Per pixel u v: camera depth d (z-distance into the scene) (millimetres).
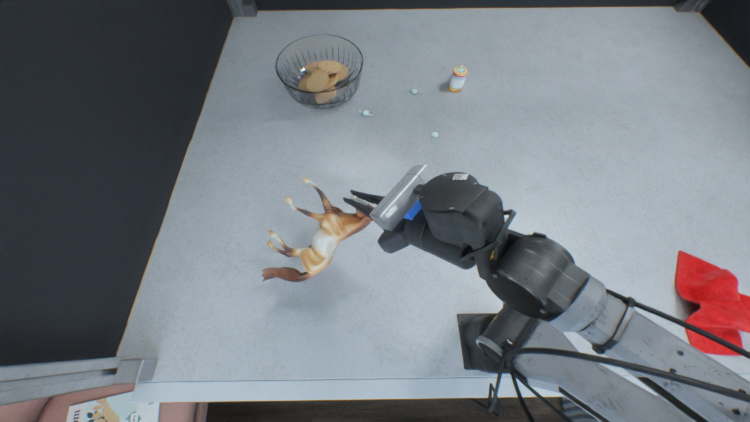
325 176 658
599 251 575
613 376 300
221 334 509
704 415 181
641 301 532
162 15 615
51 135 398
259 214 615
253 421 1195
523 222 604
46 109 393
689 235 590
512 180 651
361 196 454
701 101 761
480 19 928
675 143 698
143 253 556
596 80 798
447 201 251
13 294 354
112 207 491
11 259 353
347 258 570
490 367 415
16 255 358
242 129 722
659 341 201
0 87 344
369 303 532
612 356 211
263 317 521
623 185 644
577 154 684
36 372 345
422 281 549
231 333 509
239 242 586
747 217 608
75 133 431
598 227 599
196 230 598
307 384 476
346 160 678
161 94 609
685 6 924
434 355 493
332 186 646
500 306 528
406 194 312
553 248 235
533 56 845
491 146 695
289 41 880
